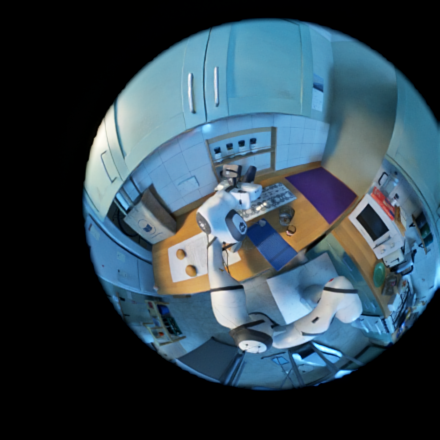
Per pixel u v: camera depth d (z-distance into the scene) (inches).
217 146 18.99
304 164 37.80
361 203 18.10
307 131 27.03
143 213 9.41
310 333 3.48
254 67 3.16
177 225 21.61
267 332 4.17
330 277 19.14
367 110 10.08
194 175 20.29
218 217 10.14
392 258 9.20
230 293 7.24
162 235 16.46
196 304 25.12
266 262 17.79
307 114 11.18
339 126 24.63
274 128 20.54
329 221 23.55
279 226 23.05
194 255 17.07
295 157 33.56
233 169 13.11
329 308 5.85
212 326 16.98
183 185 19.05
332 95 16.35
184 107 3.88
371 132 14.46
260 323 5.62
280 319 25.99
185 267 14.58
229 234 11.19
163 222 15.28
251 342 2.32
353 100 11.58
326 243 27.94
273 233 21.84
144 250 20.68
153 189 13.69
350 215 22.37
